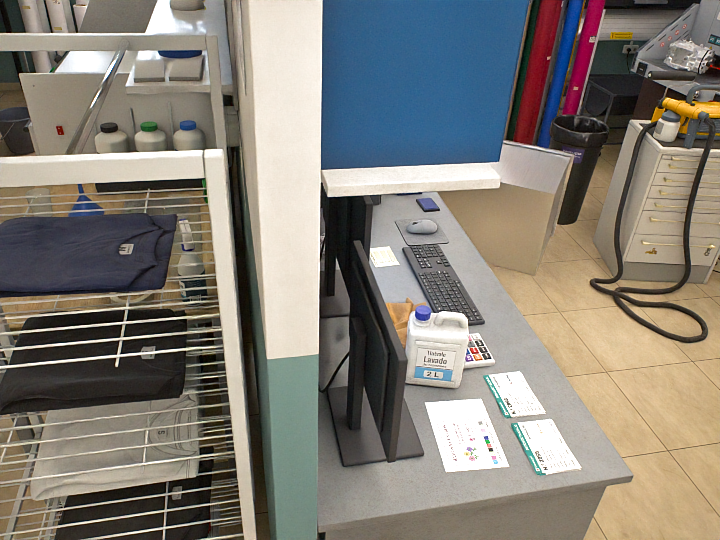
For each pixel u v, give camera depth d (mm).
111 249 1112
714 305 3189
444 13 774
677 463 2301
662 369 2746
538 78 4501
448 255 2086
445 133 869
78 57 2220
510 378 1580
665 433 2425
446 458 1357
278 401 958
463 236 2202
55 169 686
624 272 3321
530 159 3376
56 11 4929
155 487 1529
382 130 847
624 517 2093
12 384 1118
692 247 3218
